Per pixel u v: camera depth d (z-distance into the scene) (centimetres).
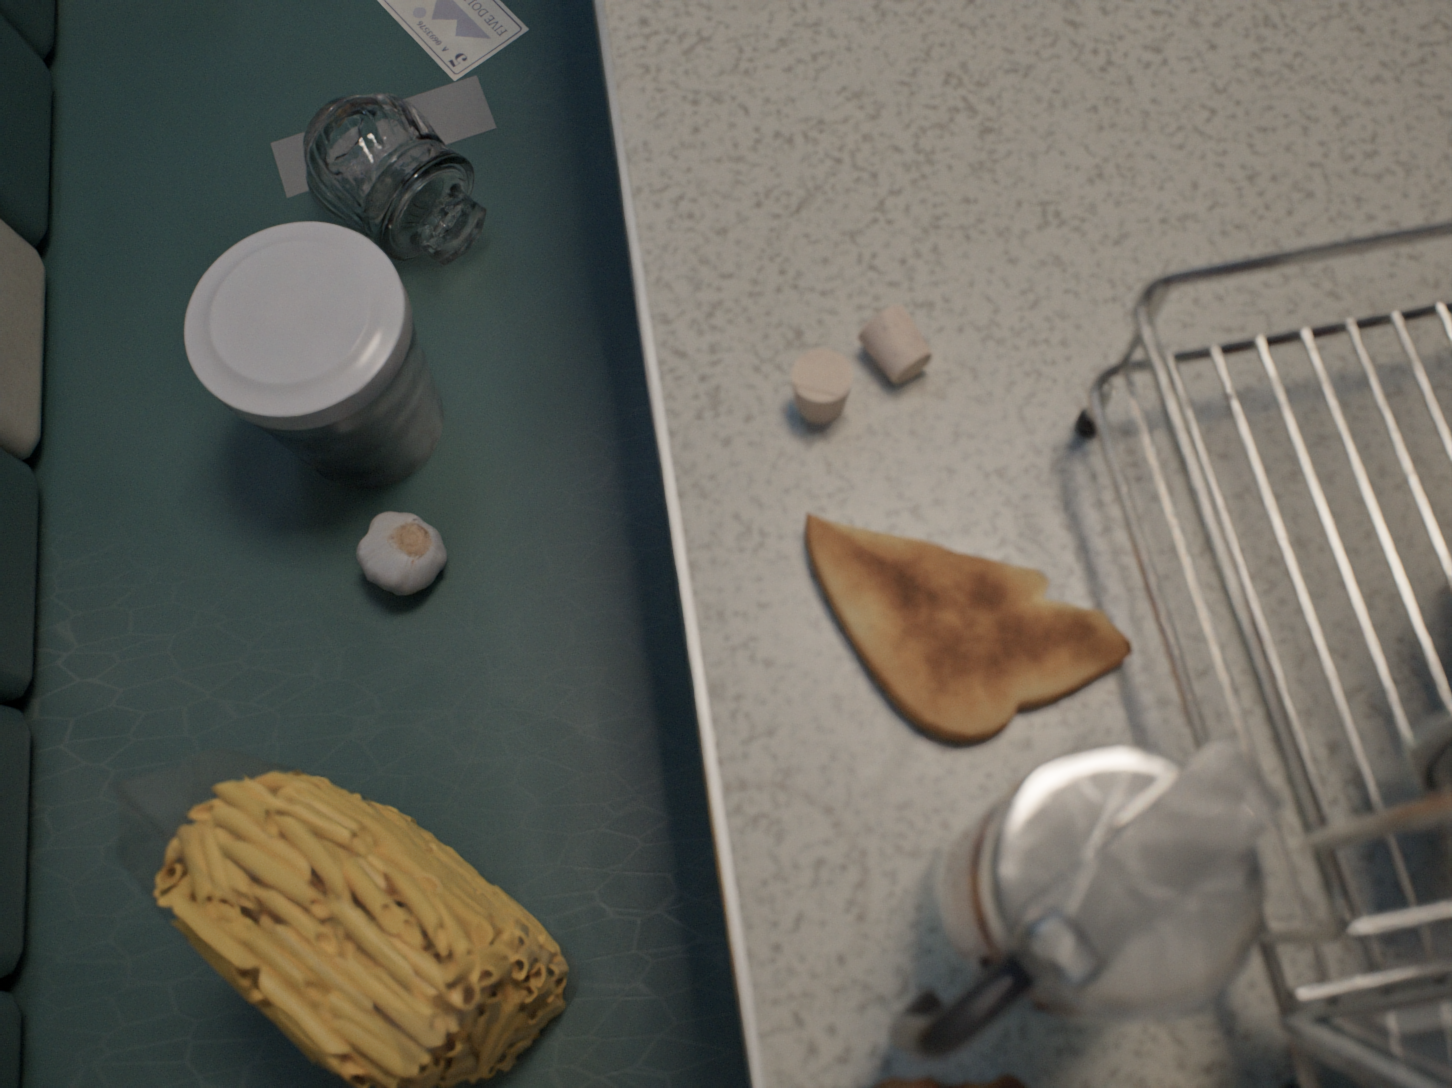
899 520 46.0
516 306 82.8
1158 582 41.3
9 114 82.1
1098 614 43.3
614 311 82.3
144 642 76.2
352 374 65.8
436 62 89.6
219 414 81.1
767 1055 40.3
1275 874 41.4
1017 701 42.4
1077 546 45.4
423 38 90.2
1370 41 52.1
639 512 77.6
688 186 51.1
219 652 75.8
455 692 74.4
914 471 46.6
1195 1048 39.8
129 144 88.3
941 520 46.0
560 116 87.6
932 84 52.3
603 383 80.6
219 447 80.3
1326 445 46.3
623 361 81.1
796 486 46.6
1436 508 45.3
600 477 78.5
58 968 70.1
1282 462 46.1
